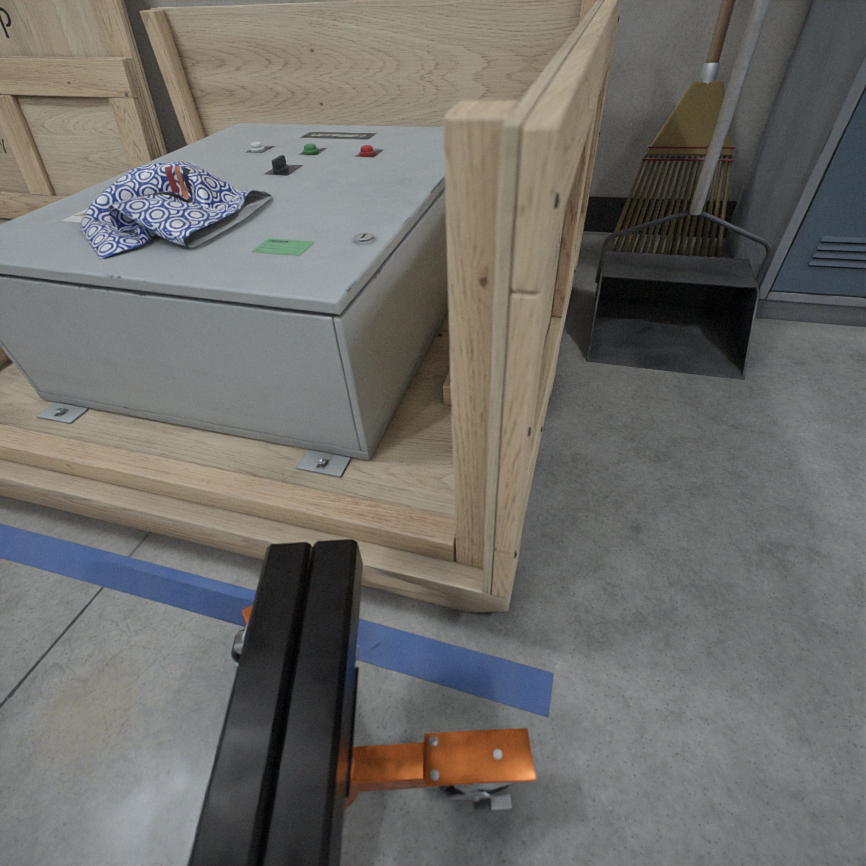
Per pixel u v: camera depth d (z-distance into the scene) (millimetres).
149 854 502
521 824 501
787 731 549
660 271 1076
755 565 693
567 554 719
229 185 806
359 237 658
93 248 683
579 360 1061
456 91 1103
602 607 659
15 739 584
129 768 556
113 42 1476
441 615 662
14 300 709
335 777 335
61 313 698
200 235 703
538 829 498
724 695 577
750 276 1038
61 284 661
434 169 874
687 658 608
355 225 705
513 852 486
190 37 1191
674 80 1257
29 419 836
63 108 1587
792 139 1061
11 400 877
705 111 1127
